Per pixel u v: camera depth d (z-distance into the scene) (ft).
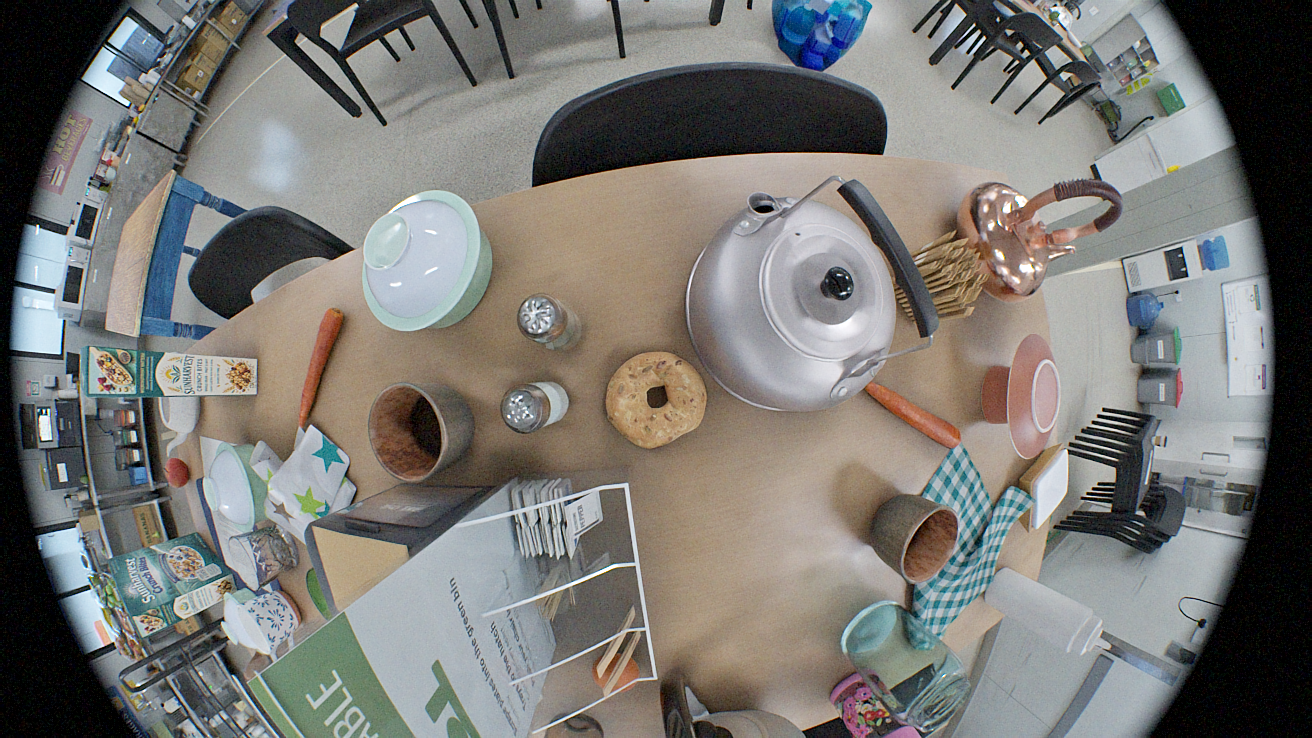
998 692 2.264
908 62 3.778
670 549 1.066
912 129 3.685
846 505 1.072
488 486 1.045
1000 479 1.070
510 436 1.084
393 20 2.211
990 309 1.109
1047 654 1.654
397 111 3.687
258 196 3.653
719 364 0.929
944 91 3.756
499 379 1.092
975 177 1.143
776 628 1.047
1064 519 3.355
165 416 0.843
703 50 3.720
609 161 1.279
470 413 1.011
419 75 3.723
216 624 1.656
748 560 1.063
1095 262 1.279
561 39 3.734
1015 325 1.106
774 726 0.791
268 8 4.303
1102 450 2.446
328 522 0.625
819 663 1.034
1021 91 3.865
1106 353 3.529
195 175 3.764
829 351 0.778
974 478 1.056
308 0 1.193
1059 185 0.510
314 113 3.728
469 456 1.080
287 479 0.916
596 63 3.702
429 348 1.097
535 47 3.727
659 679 1.035
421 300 0.878
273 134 3.731
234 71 4.020
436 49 3.754
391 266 0.777
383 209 3.601
